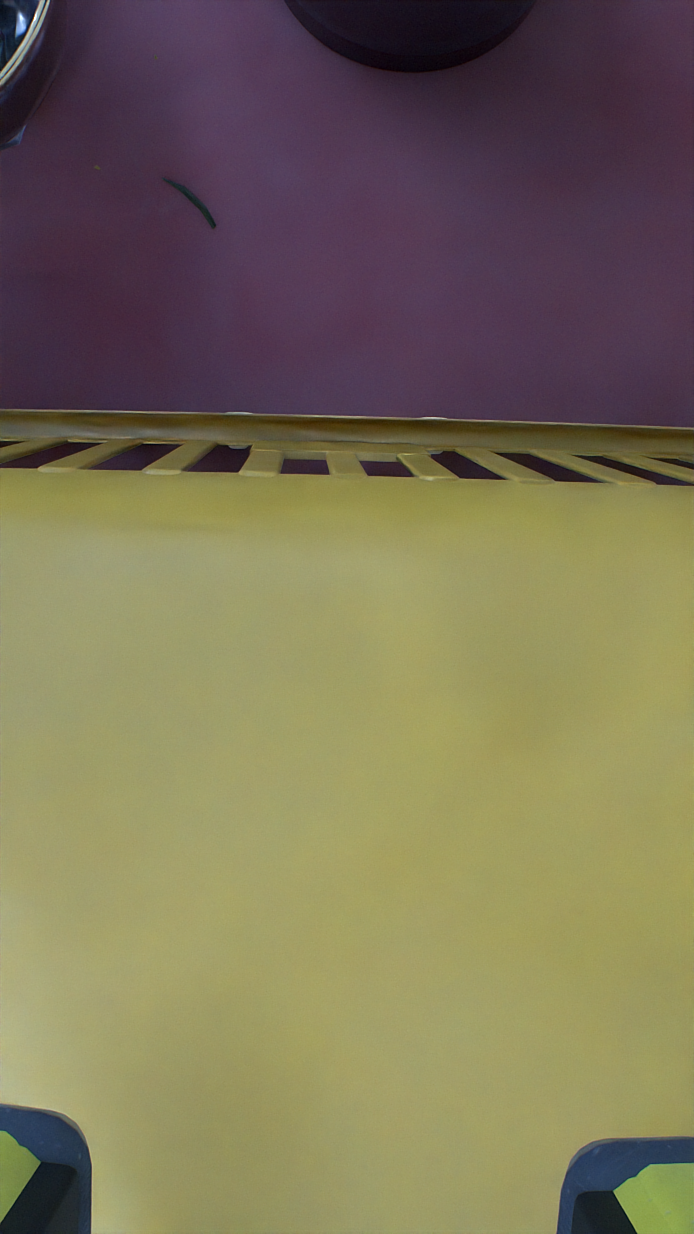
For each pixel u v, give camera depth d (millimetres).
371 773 153
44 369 232
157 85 231
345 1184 155
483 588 153
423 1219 156
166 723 152
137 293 232
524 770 154
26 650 152
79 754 152
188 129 231
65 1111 154
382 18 208
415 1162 155
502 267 234
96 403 233
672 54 233
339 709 153
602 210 234
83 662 152
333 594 152
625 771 154
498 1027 155
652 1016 155
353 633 153
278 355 233
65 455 233
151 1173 154
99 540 152
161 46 231
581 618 153
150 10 230
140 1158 154
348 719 153
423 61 226
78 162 231
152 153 231
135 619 152
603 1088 156
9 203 231
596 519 156
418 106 232
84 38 230
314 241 233
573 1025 155
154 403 233
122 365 233
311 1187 155
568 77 233
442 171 233
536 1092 155
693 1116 156
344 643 153
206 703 152
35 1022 153
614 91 233
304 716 153
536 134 233
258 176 232
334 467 169
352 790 153
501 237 234
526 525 155
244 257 232
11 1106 103
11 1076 154
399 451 205
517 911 154
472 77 232
